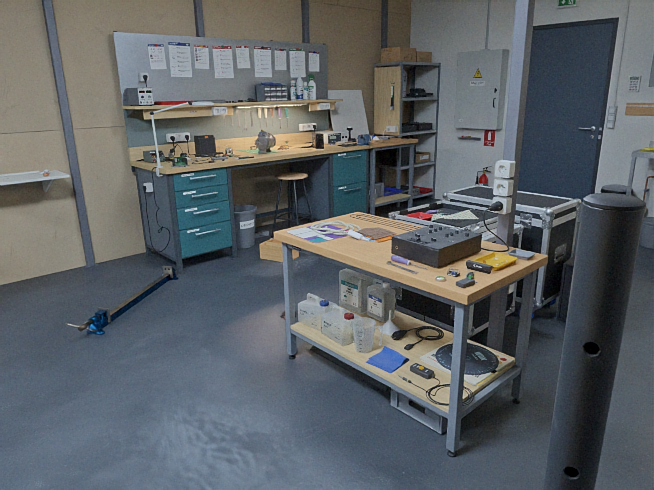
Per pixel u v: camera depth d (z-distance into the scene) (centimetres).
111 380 267.4
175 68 454.7
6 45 373.3
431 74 657.3
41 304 366.0
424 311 300.4
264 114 529.5
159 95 450.2
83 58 410.4
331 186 522.0
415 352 247.6
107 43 420.2
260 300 366.9
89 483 196.5
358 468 202.3
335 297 370.0
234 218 475.6
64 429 228.6
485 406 240.3
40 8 382.8
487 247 233.2
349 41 599.1
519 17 210.8
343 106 606.9
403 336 261.6
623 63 489.5
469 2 596.0
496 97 580.6
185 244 422.4
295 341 283.7
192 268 436.0
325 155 508.0
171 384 262.9
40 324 334.0
